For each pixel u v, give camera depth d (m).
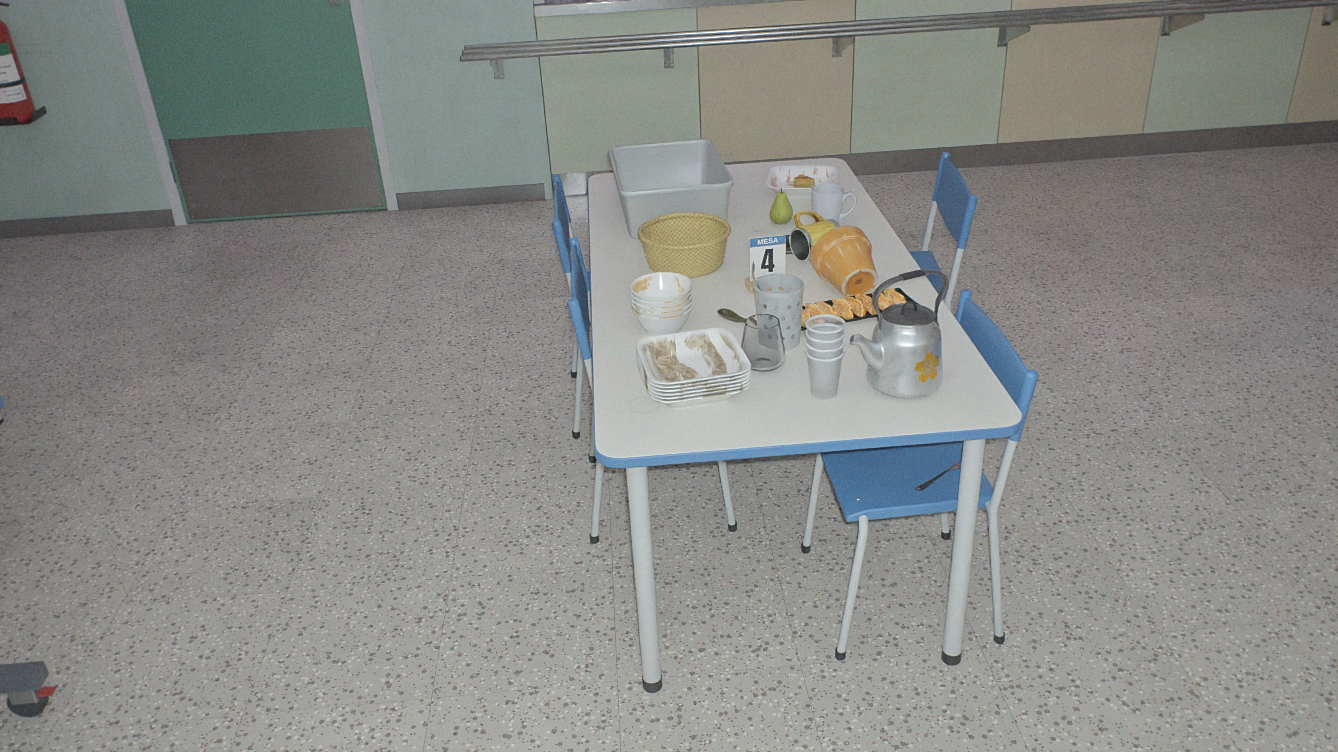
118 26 4.519
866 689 2.271
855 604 2.503
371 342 3.807
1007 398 2.048
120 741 2.241
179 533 2.868
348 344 3.801
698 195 2.789
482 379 3.532
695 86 4.821
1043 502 2.811
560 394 3.422
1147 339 3.560
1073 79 4.937
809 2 4.683
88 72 4.598
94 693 2.366
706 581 2.598
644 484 2.034
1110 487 2.854
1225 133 5.145
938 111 4.962
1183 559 2.588
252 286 4.291
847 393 2.092
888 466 2.333
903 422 1.991
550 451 3.134
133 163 4.799
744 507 2.852
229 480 3.079
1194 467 2.916
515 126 4.849
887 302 2.366
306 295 4.190
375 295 4.159
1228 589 2.488
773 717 2.216
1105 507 2.780
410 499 2.955
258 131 4.773
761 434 1.977
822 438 1.956
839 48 4.718
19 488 3.093
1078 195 4.748
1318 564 2.549
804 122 4.939
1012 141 5.059
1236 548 2.614
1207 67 4.958
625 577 2.625
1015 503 2.812
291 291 4.230
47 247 4.778
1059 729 2.154
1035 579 2.550
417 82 4.723
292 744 2.212
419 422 3.312
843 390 2.103
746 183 3.183
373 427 3.298
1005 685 2.263
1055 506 2.793
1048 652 2.340
